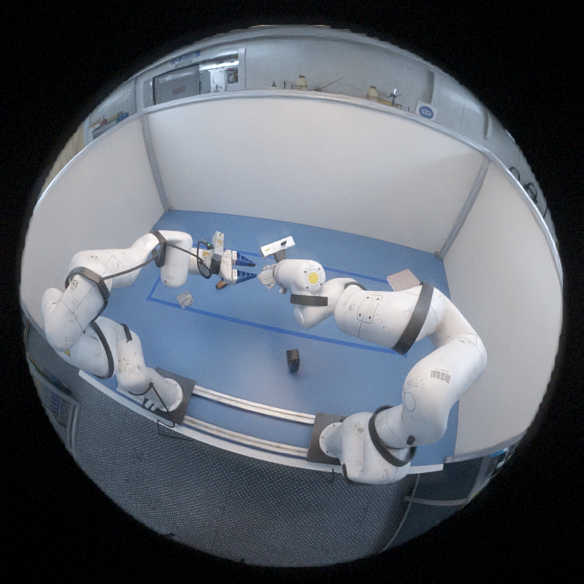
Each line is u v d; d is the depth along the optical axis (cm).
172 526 96.8
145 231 128.8
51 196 49.6
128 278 45.2
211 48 85.9
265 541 102.1
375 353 95.0
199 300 106.2
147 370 62.0
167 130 96.7
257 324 100.8
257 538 103.6
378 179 103.4
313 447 71.4
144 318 99.6
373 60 84.2
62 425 113.5
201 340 95.6
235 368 90.0
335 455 68.3
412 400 26.3
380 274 118.0
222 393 84.2
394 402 83.4
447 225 111.2
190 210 142.7
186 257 58.6
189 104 84.0
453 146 76.0
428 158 86.2
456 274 108.5
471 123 92.7
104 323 49.6
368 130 84.8
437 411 23.8
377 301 36.2
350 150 95.1
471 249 95.0
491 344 69.9
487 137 93.5
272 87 109.5
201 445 145.8
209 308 104.1
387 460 34.5
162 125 93.8
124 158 90.1
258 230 132.3
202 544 89.4
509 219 62.9
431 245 125.1
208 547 88.0
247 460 142.6
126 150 88.8
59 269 68.3
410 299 33.5
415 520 86.0
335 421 76.6
